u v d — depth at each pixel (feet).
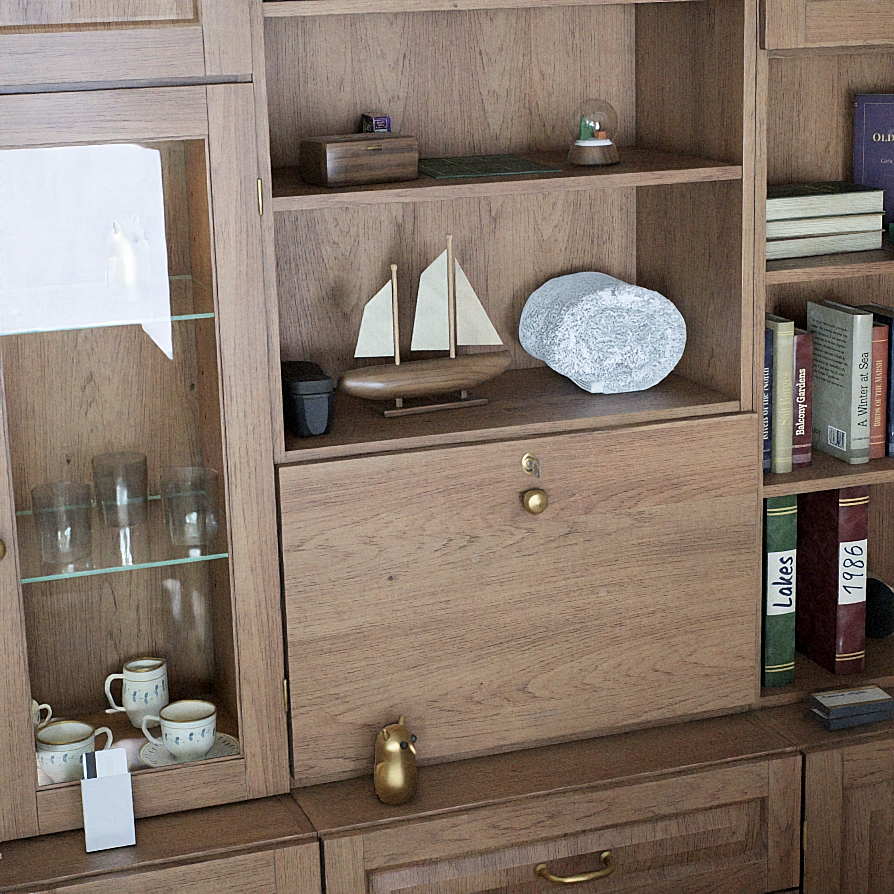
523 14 9.365
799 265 8.995
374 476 8.333
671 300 9.519
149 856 7.999
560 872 8.566
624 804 8.595
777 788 8.853
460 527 8.524
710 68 8.871
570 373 9.065
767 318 9.310
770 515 9.259
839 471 9.313
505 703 8.796
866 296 10.363
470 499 8.510
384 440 8.401
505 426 8.585
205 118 7.752
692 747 8.935
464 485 8.485
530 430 8.625
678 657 9.051
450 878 8.385
